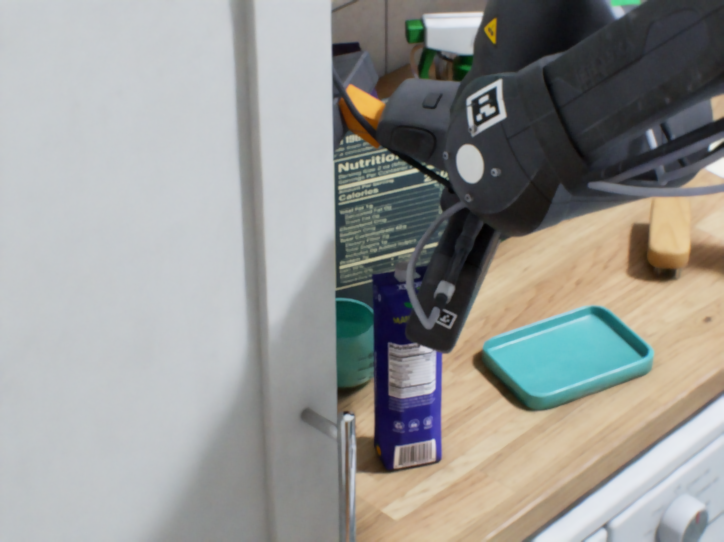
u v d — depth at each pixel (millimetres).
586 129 1071
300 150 1137
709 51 1006
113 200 1049
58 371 1074
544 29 1191
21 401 1062
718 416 1590
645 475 1529
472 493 1434
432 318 1219
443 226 1605
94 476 1134
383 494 1434
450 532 1398
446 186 1297
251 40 1072
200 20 1041
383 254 1595
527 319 1619
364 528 1402
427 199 1582
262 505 1274
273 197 1137
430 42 1593
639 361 1544
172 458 1182
